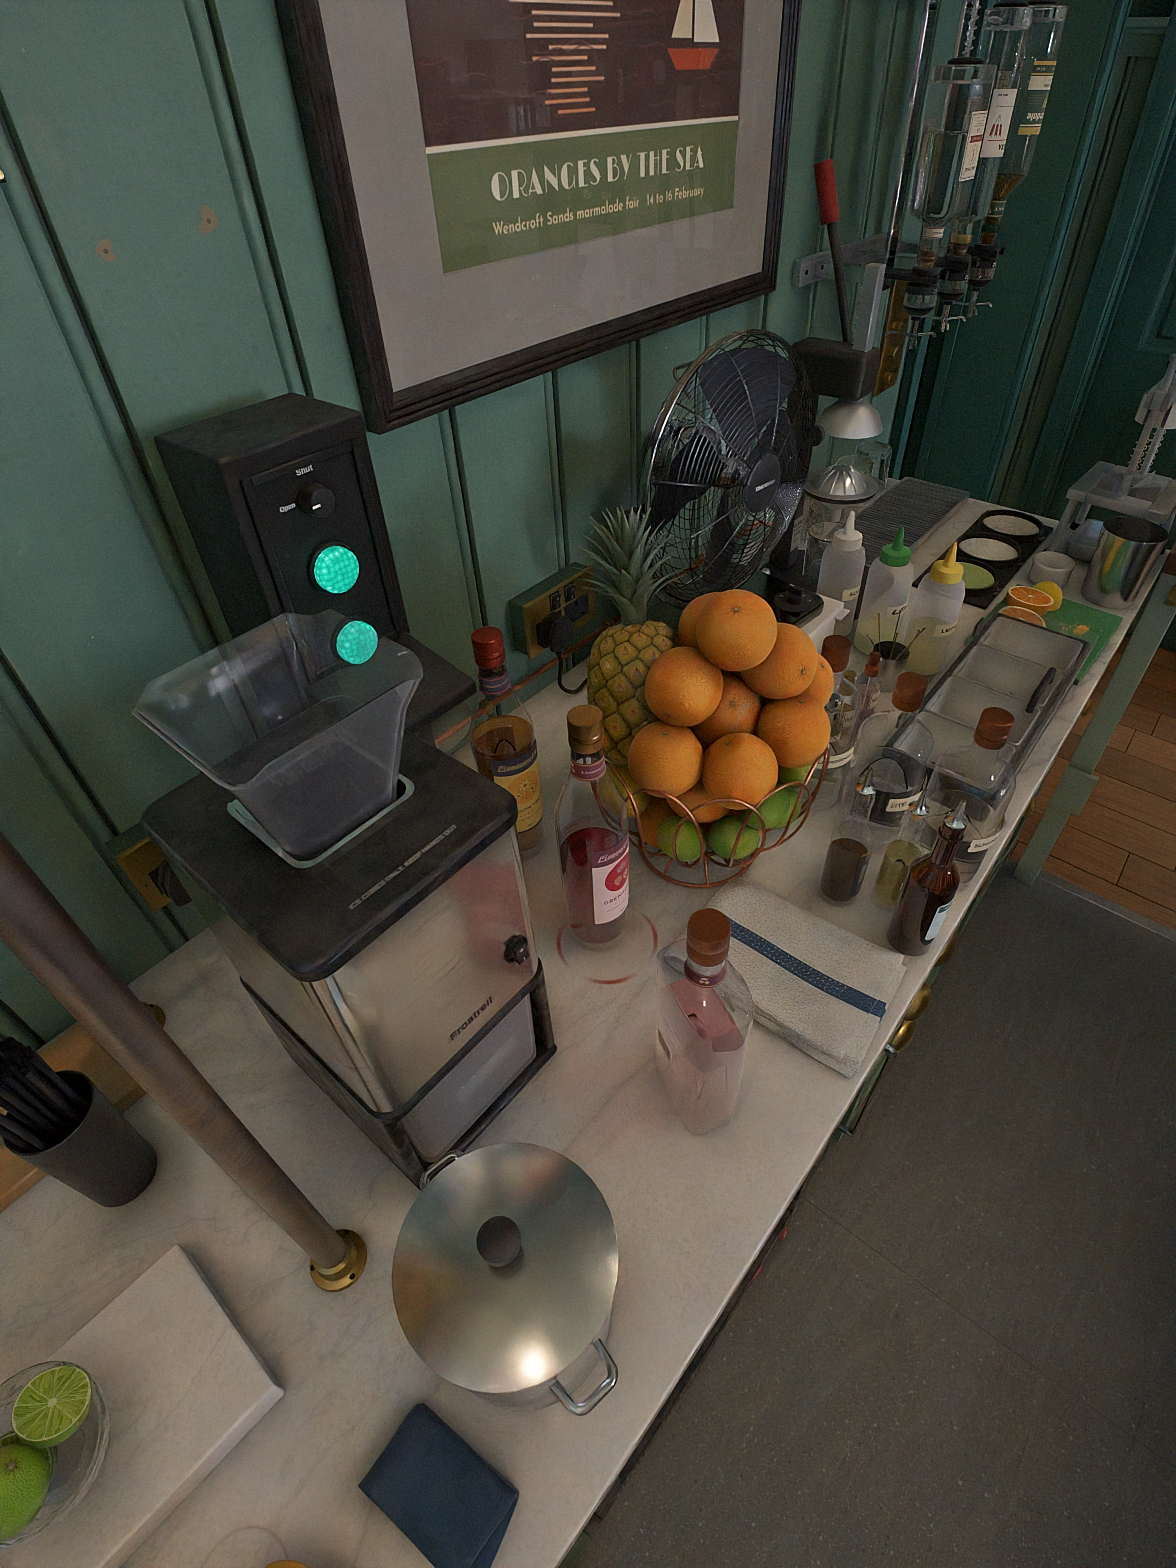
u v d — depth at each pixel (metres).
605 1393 0.478
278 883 0.484
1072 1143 1.591
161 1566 0.504
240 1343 0.579
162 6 0.524
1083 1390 1.284
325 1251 0.598
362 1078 0.537
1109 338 2.460
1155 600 1.515
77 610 0.658
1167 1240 1.446
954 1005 1.839
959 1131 1.622
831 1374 1.323
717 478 1.043
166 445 0.604
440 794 0.538
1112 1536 1.142
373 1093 0.554
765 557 1.162
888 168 1.378
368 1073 0.533
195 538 0.668
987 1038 1.773
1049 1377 1.300
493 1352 0.466
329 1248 0.601
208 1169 0.705
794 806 0.790
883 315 1.613
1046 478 2.703
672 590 1.077
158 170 0.567
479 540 0.993
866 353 1.147
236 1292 0.630
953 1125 1.631
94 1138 0.618
